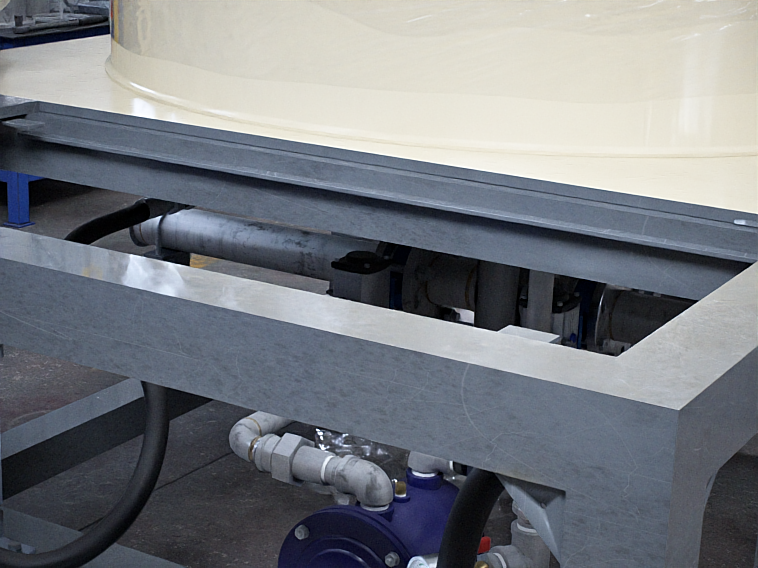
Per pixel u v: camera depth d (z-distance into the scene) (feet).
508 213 6.235
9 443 9.469
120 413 10.135
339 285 8.945
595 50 6.617
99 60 8.792
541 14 6.578
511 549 5.639
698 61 6.691
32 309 5.060
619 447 4.076
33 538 8.251
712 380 4.189
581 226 6.075
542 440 4.191
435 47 6.688
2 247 5.198
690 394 4.079
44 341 5.064
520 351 4.362
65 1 17.912
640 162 6.634
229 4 7.119
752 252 5.778
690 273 5.922
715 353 4.406
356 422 4.494
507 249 6.303
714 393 4.205
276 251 9.943
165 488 10.433
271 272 15.452
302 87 6.974
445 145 6.758
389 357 4.385
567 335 8.363
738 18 6.684
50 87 7.888
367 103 6.850
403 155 6.598
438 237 6.456
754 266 5.306
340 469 6.017
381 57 6.773
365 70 6.815
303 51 6.929
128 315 4.852
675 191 6.125
